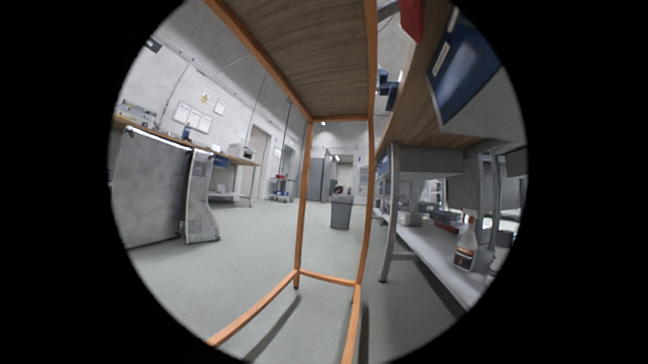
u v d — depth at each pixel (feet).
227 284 1.387
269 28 0.720
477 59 0.250
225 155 5.893
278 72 1.194
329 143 19.536
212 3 0.363
